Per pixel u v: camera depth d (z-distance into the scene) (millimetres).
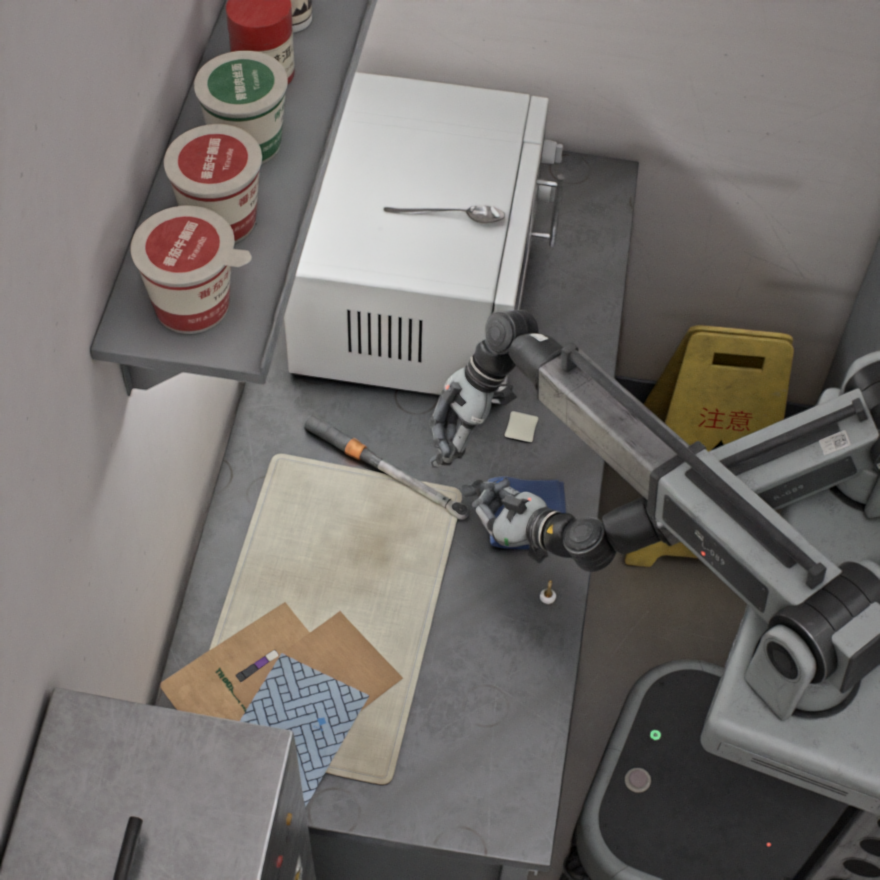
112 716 1658
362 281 2269
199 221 1632
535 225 2699
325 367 2460
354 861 2391
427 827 2077
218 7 1977
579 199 2737
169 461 2115
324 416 2460
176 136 1851
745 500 1879
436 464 2316
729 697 1921
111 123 1611
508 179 2392
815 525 2066
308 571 2296
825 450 1989
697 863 2647
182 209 1642
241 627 2241
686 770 2748
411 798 2101
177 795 1608
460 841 2066
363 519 2349
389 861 2361
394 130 2449
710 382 2944
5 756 1563
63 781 1613
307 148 1841
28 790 1606
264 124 1760
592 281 2629
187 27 1844
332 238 2316
